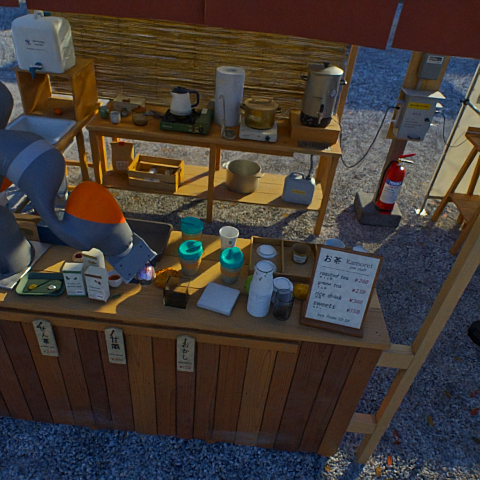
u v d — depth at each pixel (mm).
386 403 1679
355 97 6323
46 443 1910
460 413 2208
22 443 1896
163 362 1607
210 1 833
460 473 1955
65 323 1494
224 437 1905
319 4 827
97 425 1922
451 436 2105
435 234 3542
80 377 1708
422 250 3340
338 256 1366
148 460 1885
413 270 3131
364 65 7912
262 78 3190
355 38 861
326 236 3389
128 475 1827
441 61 2787
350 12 835
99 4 854
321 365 1547
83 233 1013
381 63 8126
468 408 2239
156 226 1794
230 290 1550
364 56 8468
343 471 1921
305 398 1677
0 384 1781
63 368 1680
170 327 1484
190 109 2992
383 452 2004
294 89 3220
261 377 1619
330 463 1942
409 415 2170
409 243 3410
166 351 1566
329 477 1889
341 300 1421
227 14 843
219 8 839
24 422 1973
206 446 1955
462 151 3475
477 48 857
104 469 1838
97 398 1788
